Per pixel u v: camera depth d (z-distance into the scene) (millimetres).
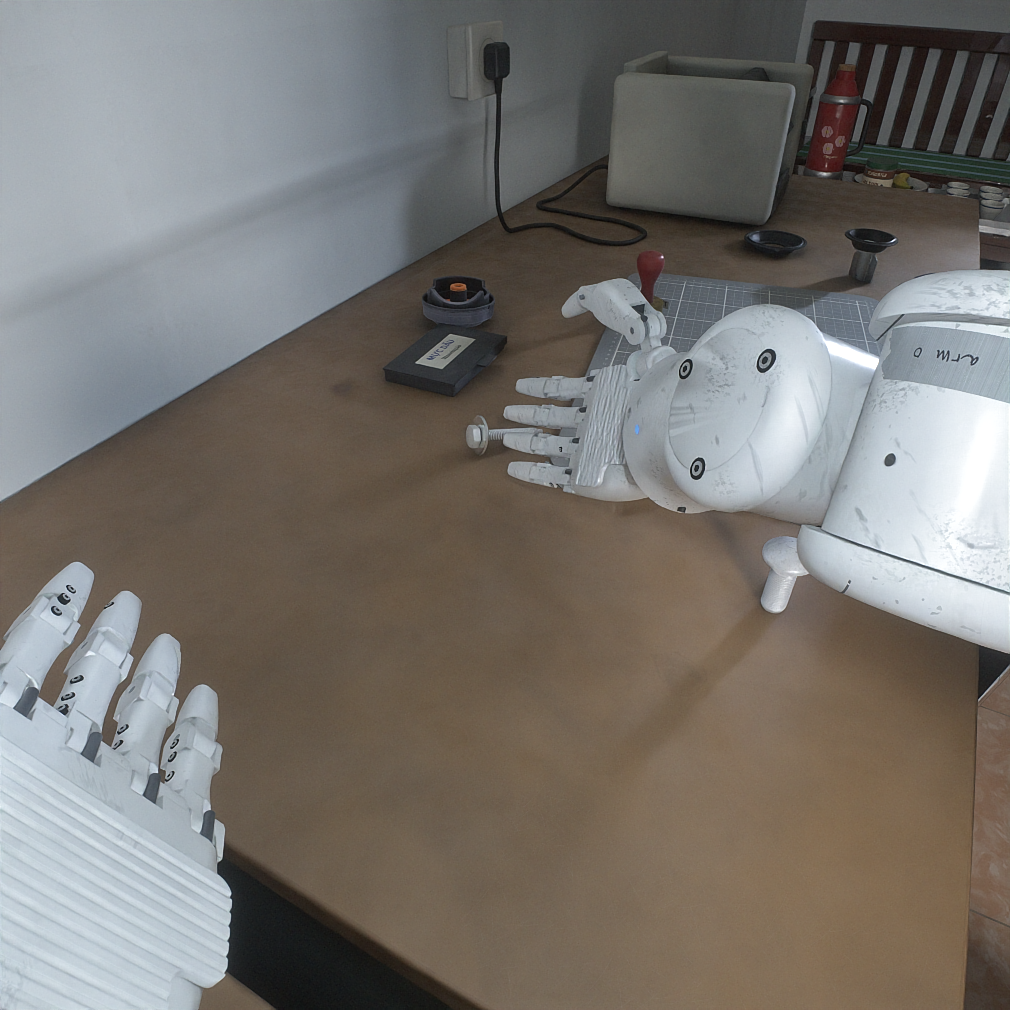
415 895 311
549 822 337
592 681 402
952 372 186
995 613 175
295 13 648
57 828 137
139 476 562
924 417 191
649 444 299
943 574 180
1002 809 1096
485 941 296
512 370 691
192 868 162
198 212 625
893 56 2687
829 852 323
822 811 339
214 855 181
